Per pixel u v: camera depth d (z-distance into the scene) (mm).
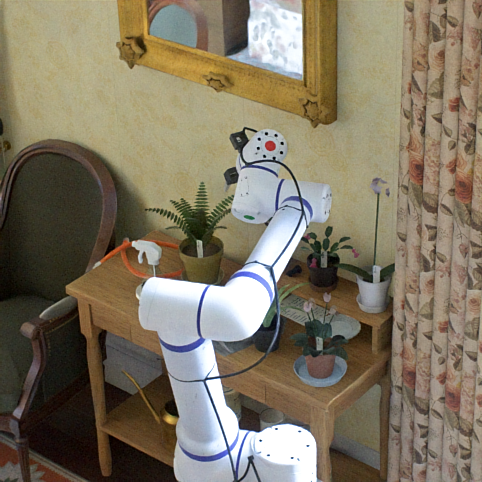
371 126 3893
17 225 4907
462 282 3681
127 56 4304
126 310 4253
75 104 4671
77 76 4602
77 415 5048
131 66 4326
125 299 4305
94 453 4866
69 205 4766
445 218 3627
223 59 4103
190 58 4191
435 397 3929
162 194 4586
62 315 4466
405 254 3813
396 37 3706
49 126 4810
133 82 4441
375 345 4007
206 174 4409
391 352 4041
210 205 4459
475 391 3811
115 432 4612
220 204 4301
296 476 3517
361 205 4045
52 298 4972
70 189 4746
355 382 3921
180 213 4569
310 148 4076
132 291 4341
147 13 4232
